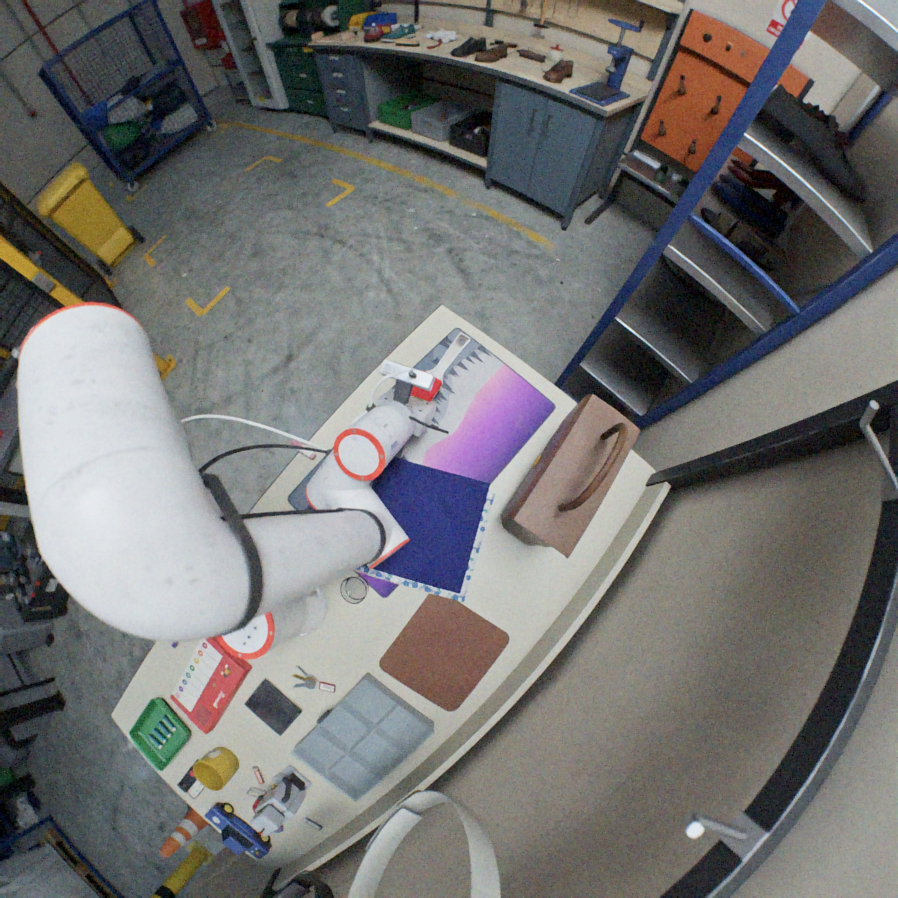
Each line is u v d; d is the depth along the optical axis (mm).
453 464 710
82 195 1282
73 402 124
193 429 1629
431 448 717
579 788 283
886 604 109
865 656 105
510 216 1945
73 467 113
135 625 127
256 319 1771
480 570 669
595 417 536
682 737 234
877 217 253
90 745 1154
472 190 2005
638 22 769
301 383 1679
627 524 665
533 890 185
